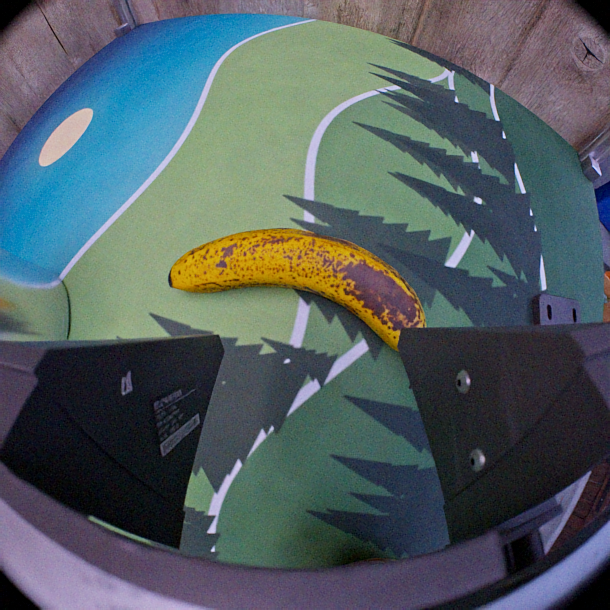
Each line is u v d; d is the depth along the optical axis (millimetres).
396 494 159
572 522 644
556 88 181
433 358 82
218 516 154
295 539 151
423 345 90
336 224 199
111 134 225
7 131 220
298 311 186
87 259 193
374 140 217
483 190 210
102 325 182
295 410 173
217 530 151
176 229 198
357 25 271
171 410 69
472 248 197
